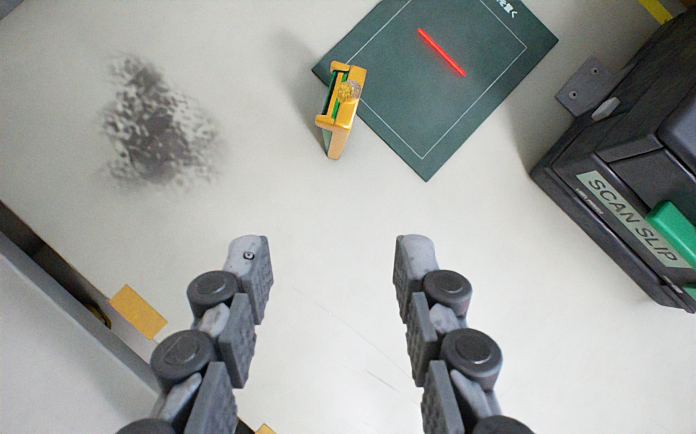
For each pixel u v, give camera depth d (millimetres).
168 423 79
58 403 303
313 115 346
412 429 343
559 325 362
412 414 343
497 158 363
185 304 326
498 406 89
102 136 325
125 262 323
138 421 78
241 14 343
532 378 357
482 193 360
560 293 364
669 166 241
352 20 353
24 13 323
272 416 330
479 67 362
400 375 344
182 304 326
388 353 343
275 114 342
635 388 368
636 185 274
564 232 367
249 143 338
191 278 328
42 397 302
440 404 83
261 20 344
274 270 336
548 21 375
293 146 342
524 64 367
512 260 360
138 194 326
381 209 348
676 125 223
